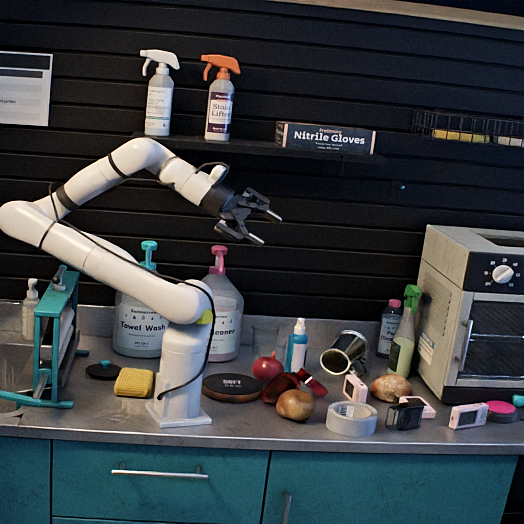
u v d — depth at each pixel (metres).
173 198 2.207
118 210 2.217
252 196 1.781
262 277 2.289
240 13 2.104
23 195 2.168
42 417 1.716
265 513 1.782
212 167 2.208
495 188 2.294
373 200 2.258
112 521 1.756
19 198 2.170
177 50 2.103
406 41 2.147
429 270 2.154
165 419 1.741
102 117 2.132
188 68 2.118
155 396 1.787
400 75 2.171
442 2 4.550
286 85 2.152
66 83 2.100
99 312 2.258
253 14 2.108
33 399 1.608
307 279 2.302
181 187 1.725
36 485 1.715
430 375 2.069
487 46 2.169
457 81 2.188
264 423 1.798
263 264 2.279
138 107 2.147
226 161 2.193
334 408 1.811
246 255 2.268
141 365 2.087
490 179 2.271
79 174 1.748
